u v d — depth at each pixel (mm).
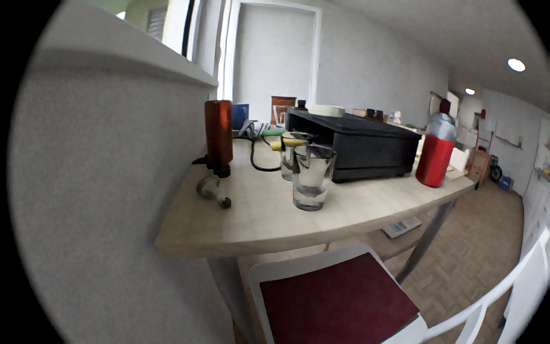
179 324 149
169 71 162
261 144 491
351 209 228
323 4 1715
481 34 787
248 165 346
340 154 263
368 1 1458
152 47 102
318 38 1745
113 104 93
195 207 206
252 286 390
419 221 629
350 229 203
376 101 2533
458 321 139
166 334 107
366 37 2051
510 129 1857
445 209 399
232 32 1489
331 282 407
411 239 552
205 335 220
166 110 220
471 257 795
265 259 978
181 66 191
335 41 1997
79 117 53
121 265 88
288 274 437
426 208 254
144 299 102
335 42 2004
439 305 554
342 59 2131
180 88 272
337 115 422
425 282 739
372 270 436
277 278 422
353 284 397
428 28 1528
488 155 1809
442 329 167
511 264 476
